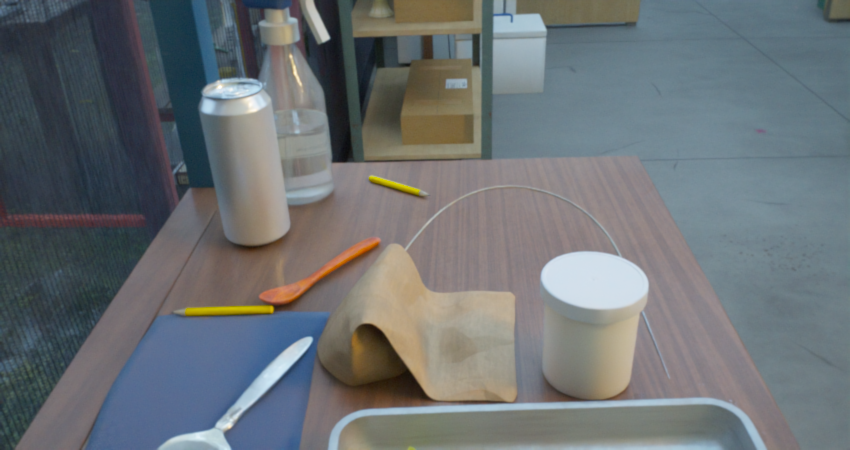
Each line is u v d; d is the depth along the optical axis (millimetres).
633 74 3477
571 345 510
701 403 482
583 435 489
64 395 552
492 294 634
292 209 802
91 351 598
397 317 538
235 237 722
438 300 640
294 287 657
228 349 592
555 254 704
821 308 1843
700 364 561
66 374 574
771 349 1712
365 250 710
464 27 2156
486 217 772
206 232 763
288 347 591
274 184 707
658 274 669
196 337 607
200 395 546
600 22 4210
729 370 554
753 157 2630
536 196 811
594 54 3777
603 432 488
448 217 775
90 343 607
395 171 880
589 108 3108
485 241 729
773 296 1894
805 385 1604
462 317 608
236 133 663
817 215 2253
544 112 3087
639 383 544
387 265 589
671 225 745
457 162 897
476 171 872
